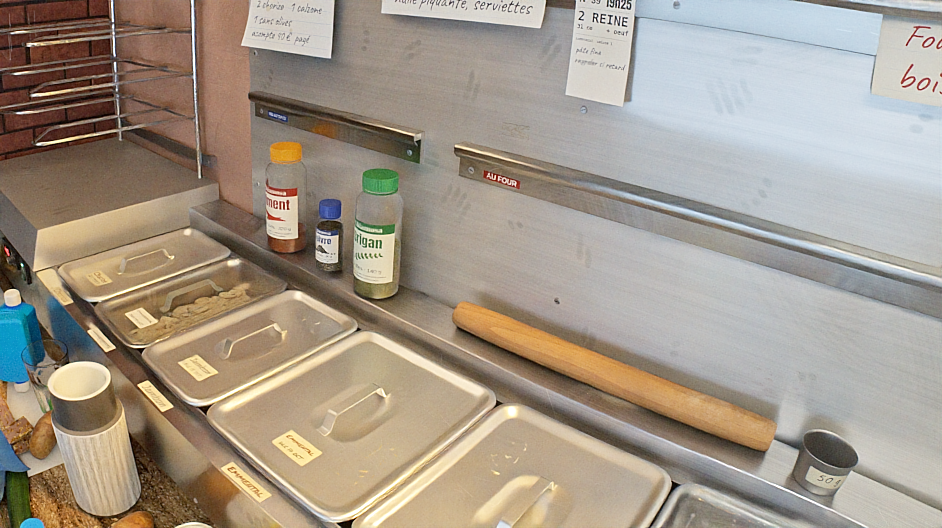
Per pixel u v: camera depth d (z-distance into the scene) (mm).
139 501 857
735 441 606
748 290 633
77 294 1044
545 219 838
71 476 796
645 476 627
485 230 917
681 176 683
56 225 1163
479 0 838
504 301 913
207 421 749
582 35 737
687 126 667
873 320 518
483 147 885
